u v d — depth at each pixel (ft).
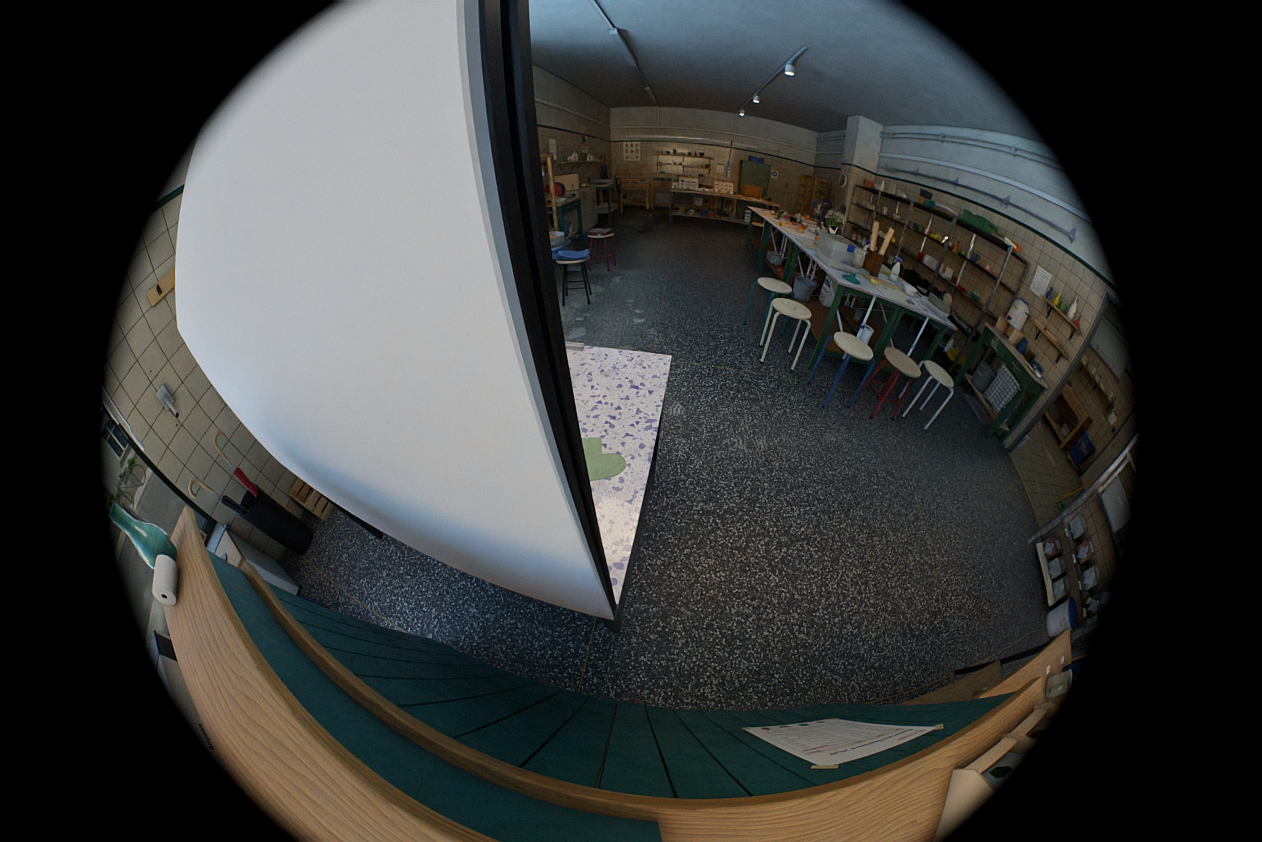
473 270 0.166
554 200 10.909
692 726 1.829
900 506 4.193
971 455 4.738
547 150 11.356
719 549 4.099
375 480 0.647
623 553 1.794
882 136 7.507
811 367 6.807
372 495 0.831
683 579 3.846
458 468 0.404
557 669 3.070
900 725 0.855
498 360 0.224
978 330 5.791
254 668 0.234
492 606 3.591
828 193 16.298
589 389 2.781
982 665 1.404
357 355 0.261
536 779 0.582
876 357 5.960
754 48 4.485
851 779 0.427
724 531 4.279
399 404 0.314
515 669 3.035
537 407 0.263
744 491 4.707
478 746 0.773
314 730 0.219
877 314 9.805
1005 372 4.039
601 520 1.945
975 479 4.256
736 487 4.765
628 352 3.155
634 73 9.110
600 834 0.357
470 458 0.367
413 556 3.994
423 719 0.804
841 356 6.308
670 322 8.242
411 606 3.456
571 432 0.376
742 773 0.811
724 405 6.009
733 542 4.153
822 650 2.922
